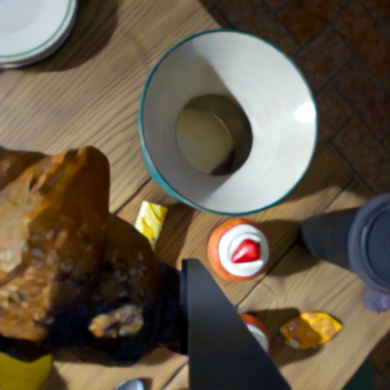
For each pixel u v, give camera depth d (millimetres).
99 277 106
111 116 447
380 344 1409
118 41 449
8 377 334
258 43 316
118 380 447
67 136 435
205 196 316
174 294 126
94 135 442
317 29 1356
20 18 405
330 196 513
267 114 351
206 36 305
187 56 310
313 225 463
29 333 98
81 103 439
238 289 482
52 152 432
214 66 330
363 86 1399
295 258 501
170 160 317
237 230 418
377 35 1414
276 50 318
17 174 93
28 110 426
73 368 436
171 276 130
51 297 93
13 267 86
